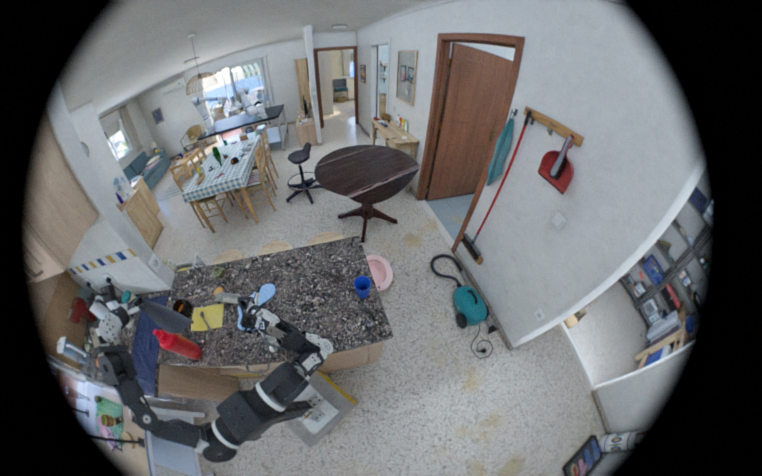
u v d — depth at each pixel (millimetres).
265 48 3741
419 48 1748
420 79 1966
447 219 2584
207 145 4958
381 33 2431
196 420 906
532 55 709
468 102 1881
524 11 567
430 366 1407
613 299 1501
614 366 935
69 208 246
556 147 822
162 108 3585
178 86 3328
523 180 1135
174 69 2439
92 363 367
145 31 502
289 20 1883
